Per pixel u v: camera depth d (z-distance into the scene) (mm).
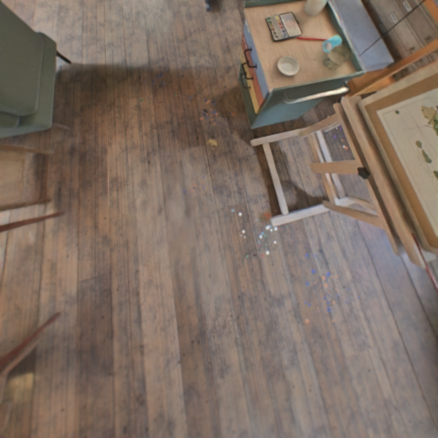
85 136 1313
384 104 586
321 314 1077
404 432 947
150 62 1529
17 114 995
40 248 1097
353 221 1242
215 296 1074
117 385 939
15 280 1044
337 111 744
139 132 1344
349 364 1016
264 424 926
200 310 1051
